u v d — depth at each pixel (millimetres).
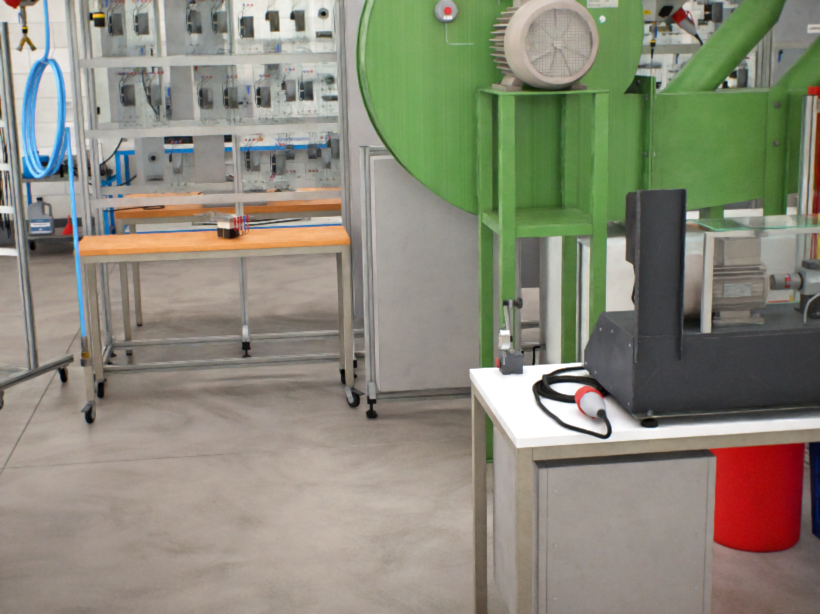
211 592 3734
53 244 10094
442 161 4618
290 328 7051
